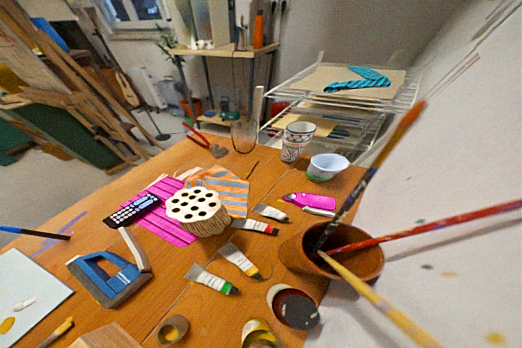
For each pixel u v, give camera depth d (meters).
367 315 0.154
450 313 0.102
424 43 0.989
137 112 2.541
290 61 1.349
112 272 0.270
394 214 0.215
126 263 0.263
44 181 1.604
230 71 1.628
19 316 0.232
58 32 1.970
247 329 0.191
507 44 0.236
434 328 0.104
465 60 0.332
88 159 1.437
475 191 0.138
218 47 1.257
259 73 1.531
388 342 0.123
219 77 1.732
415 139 0.303
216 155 0.436
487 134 0.165
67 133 1.226
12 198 1.477
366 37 1.065
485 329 0.086
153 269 0.270
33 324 0.226
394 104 0.696
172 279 0.259
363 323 0.152
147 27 1.605
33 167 1.762
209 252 0.283
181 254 0.284
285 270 0.258
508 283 0.089
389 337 0.125
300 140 0.338
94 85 0.837
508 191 0.117
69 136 1.245
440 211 0.156
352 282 0.130
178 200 0.224
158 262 0.277
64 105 0.785
